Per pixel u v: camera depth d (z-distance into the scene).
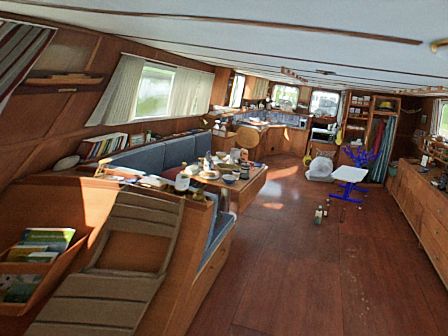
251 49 1.145
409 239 1.924
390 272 1.542
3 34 0.962
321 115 5.991
